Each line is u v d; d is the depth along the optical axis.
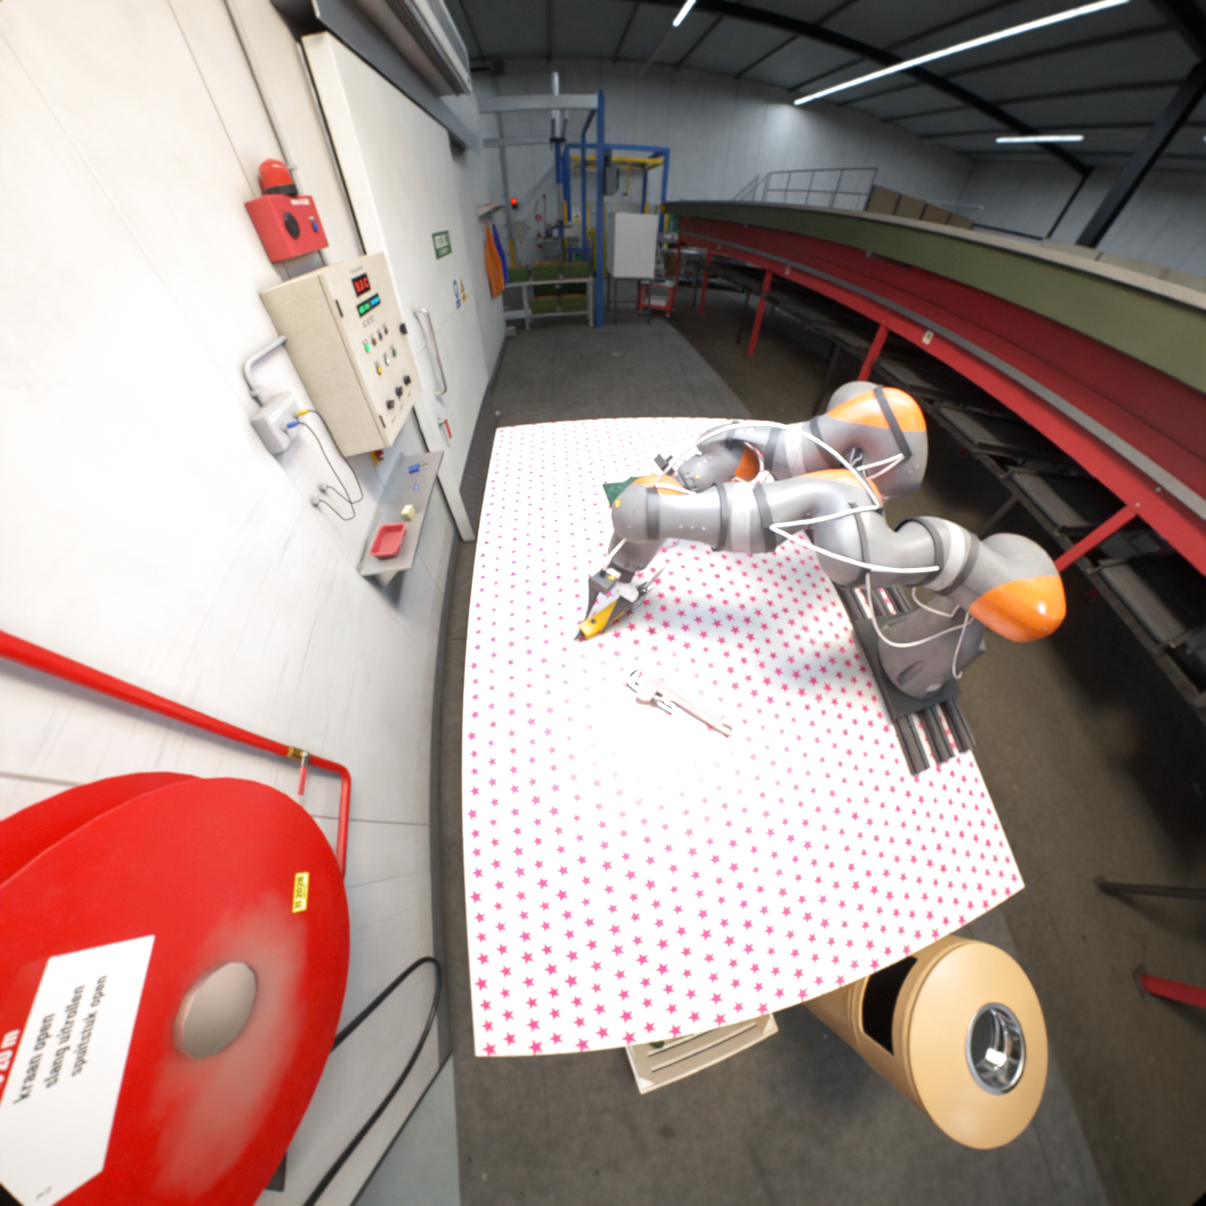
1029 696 1.640
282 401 0.625
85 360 0.249
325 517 0.887
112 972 0.142
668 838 0.641
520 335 4.739
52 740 0.215
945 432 3.739
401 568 1.087
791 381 4.021
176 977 0.187
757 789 0.692
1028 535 2.605
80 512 0.266
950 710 0.735
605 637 0.902
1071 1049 0.622
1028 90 2.960
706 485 0.836
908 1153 0.550
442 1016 0.857
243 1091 0.189
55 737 0.219
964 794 0.635
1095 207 4.365
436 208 1.311
